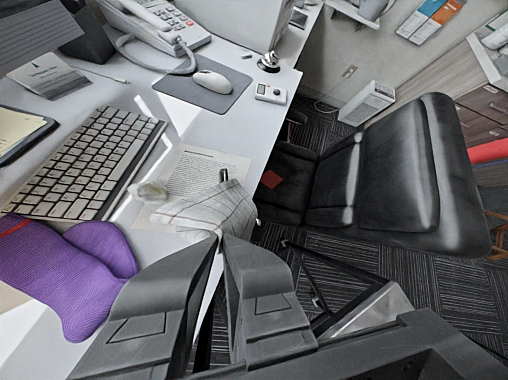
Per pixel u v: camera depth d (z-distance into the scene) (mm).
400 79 1343
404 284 1188
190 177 339
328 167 568
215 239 105
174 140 360
